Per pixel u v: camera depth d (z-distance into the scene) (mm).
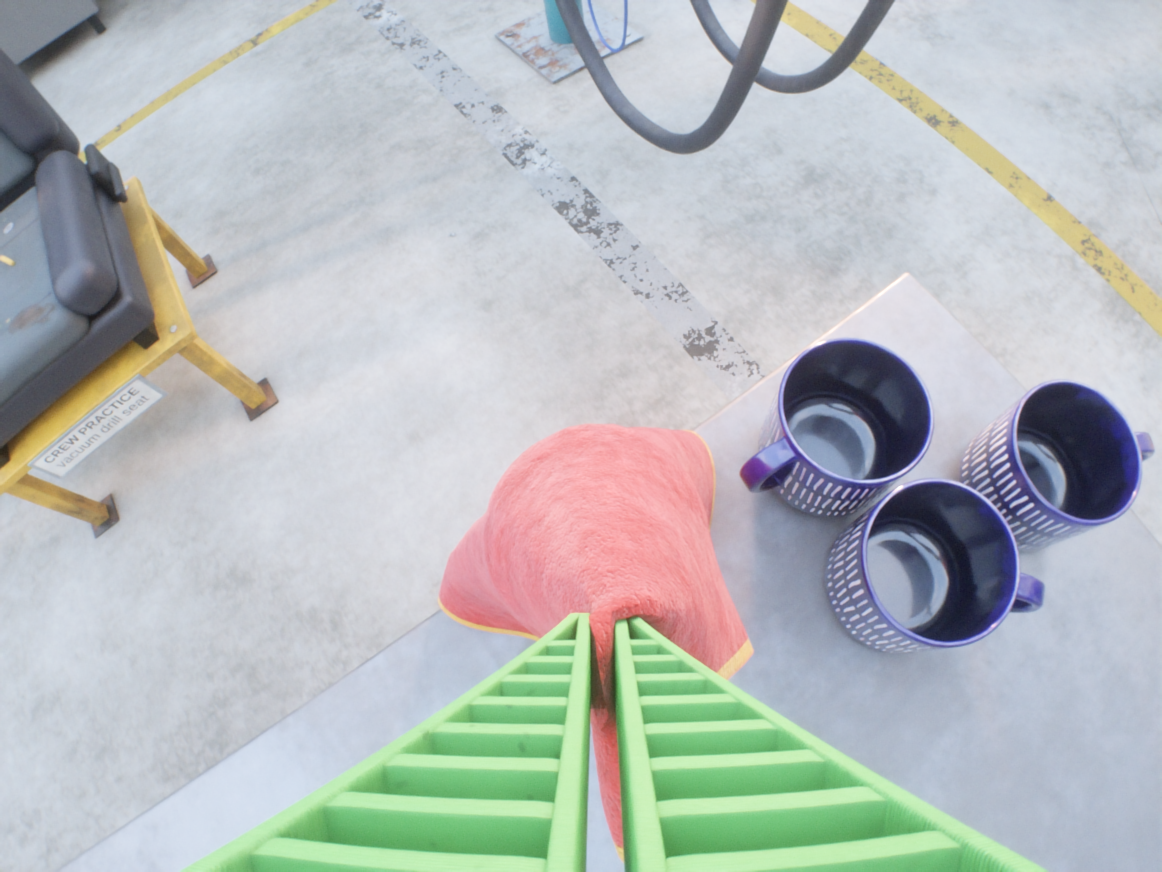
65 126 1047
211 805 358
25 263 924
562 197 1491
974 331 1271
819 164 1466
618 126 1564
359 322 1417
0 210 1038
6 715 1151
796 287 1345
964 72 1562
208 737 1111
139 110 1857
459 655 382
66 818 1062
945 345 426
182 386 1408
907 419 356
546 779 60
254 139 1703
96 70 2022
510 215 1487
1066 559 365
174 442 1355
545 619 166
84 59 2075
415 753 65
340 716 374
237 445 1335
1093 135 1452
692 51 1654
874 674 355
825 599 374
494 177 1537
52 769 1101
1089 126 1465
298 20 1924
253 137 1707
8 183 998
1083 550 365
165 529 1279
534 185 1513
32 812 1069
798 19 1681
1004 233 1355
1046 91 1522
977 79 1549
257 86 1804
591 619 114
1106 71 1545
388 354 1378
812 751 61
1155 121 1462
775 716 71
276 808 355
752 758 61
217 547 1253
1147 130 1451
